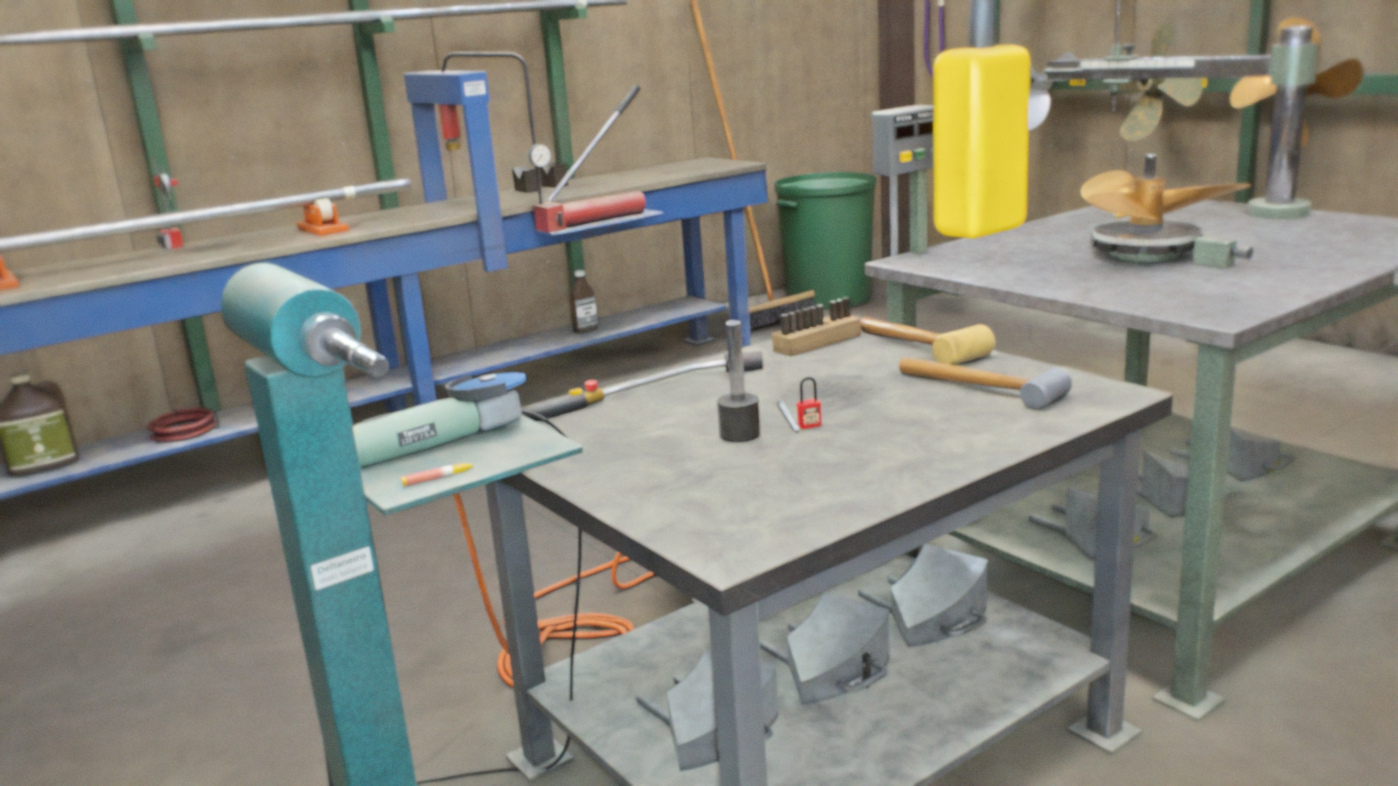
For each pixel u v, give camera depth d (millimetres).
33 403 3291
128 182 3874
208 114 3978
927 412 1960
